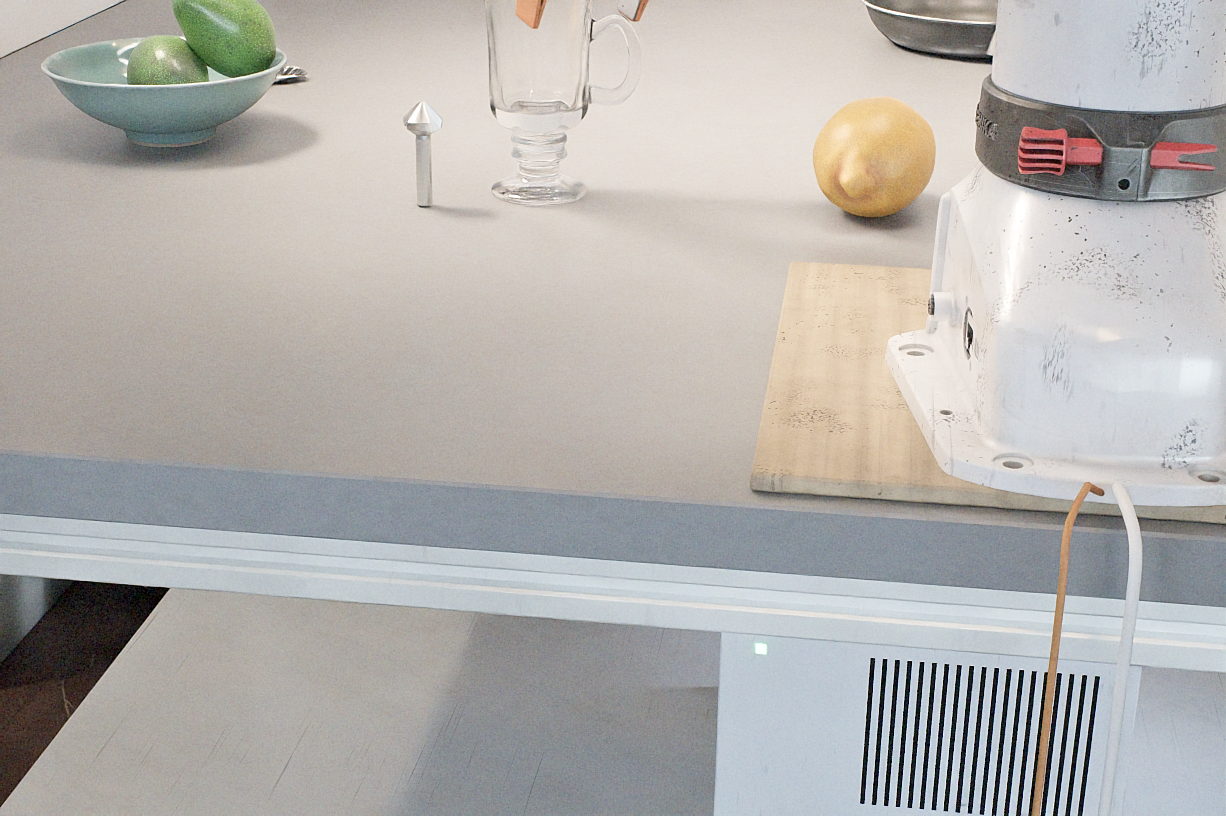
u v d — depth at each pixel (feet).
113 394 2.952
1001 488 2.589
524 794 5.555
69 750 5.746
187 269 3.531
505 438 2.808
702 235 3.766
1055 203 2.697
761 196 4.033
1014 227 2.716
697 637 6.435
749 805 5.316
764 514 2.606
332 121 4.607
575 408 2.919
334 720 5.920
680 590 2.737
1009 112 2.759
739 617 2.710
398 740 5.818
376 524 2.702
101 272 3.510
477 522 2.677
